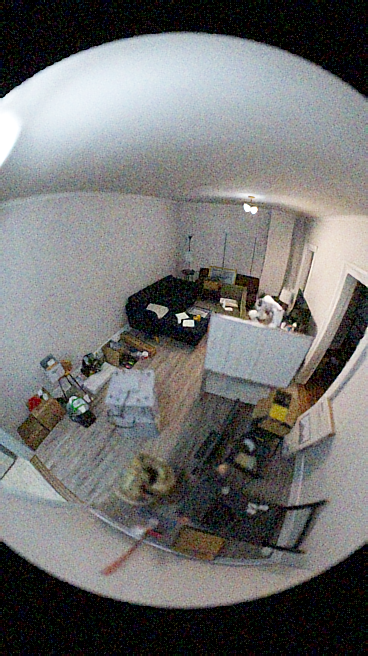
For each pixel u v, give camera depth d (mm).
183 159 974
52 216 1482
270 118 299
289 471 1354
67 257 1921
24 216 1134
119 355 2943
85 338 2597
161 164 1090
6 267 1142
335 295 1774
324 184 791
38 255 1501
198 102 282
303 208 2111
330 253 2036
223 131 501
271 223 3569
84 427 1832
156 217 3604
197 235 4764
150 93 217
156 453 1686
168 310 3643
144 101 262
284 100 160
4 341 1263
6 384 1278
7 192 649
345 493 434
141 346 3108
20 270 1326
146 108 312
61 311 2049
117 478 1346
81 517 593
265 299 1916
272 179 1152
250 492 1226
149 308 3554
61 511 489
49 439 1531
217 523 797
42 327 1788
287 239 3597
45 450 1376
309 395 2312
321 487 750
